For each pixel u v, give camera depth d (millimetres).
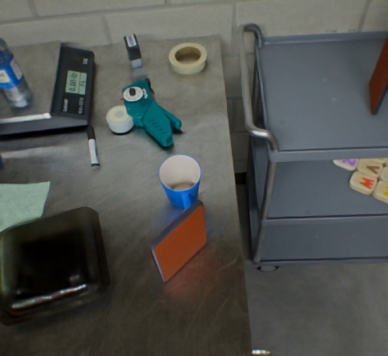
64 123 1078
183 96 1140
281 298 1705
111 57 1256
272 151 1020
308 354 1578
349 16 1251
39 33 1270
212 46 1249
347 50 1239
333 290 1707
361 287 1705
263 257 1652
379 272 1734
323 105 1124
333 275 1742
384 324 1616
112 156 1042
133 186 987
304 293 1709
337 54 1232
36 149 1074
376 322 1623
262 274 1768
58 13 1213
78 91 1126
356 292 1695
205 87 1153
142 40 1306
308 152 1015
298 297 1702
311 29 1288
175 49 1216
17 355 789
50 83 1100
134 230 921
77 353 783
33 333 810
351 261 1602
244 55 1130
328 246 1656
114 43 1312
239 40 1167
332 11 1235
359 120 1085
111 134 1083
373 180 1374
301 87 1167
